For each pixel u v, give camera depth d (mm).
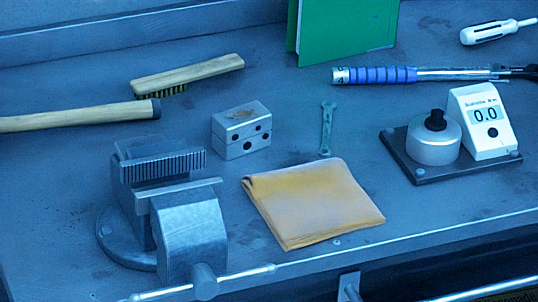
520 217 2136
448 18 2541
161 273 1897
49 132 2230
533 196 2159
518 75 2390
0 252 2009
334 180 2148
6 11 2326
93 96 2310
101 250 2022
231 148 2182
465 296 2122
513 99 2355
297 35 2393
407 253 2138
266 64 2403
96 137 2226
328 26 2374
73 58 2392
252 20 2483
